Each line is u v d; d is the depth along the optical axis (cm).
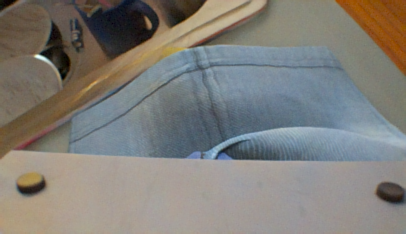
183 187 6.8
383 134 21.9
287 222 5.7
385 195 6.2
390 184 6.5
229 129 21.8
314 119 23.6
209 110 22.1
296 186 6.9
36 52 49.2
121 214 5.8
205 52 24.2
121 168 7.5
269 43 27.9
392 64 26.1
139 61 27.9
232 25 28.5
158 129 23.7
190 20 29.2
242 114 21.9
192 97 22.6
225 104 22.0
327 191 6.7
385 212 5.9
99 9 34.5
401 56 119.7
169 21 50.8
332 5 28.8
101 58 49.8
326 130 15.5
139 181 6.9
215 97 22.2
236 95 22.3
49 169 7.2
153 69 24.8
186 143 22.7
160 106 23.7
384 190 6.3
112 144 24.9
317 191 6.7
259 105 22.5
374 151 14.9
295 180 7.1
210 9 29.5
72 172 7.2
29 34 52.4
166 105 23.4
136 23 45.8
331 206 6.1
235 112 21.9
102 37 45.4
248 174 7.4
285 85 24.4
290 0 29.5
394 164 7.8
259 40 28.1
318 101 24.3
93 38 51.5
